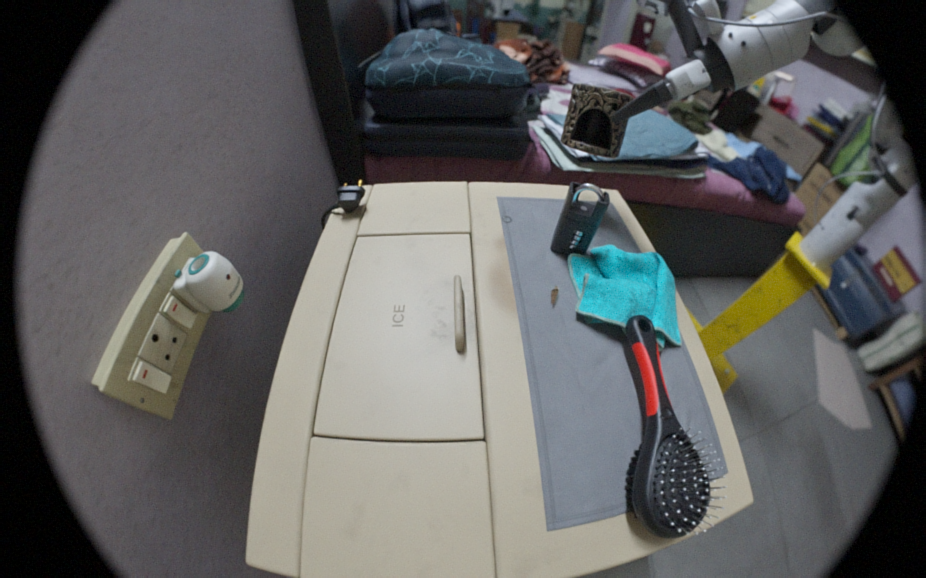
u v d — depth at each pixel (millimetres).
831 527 372
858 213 252
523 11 5378
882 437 500
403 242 373
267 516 167
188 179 223
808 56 949
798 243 415
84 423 91
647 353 240
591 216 307
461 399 252
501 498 198
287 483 188
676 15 195
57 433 66
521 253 367
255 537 153
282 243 445
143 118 145
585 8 4228
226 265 213
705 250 946
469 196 445
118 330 138
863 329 741
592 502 193
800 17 103
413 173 683
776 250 956
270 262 409
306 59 406
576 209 316
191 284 185
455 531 180
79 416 89
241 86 279
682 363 274
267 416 223
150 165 167
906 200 540
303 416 228
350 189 383
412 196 437
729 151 841
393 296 319
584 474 209
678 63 2447
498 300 321
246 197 336
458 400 251
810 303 1058
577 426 236
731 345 624
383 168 665
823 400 694
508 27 2790
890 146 159
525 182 722
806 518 433
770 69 163
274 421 221
